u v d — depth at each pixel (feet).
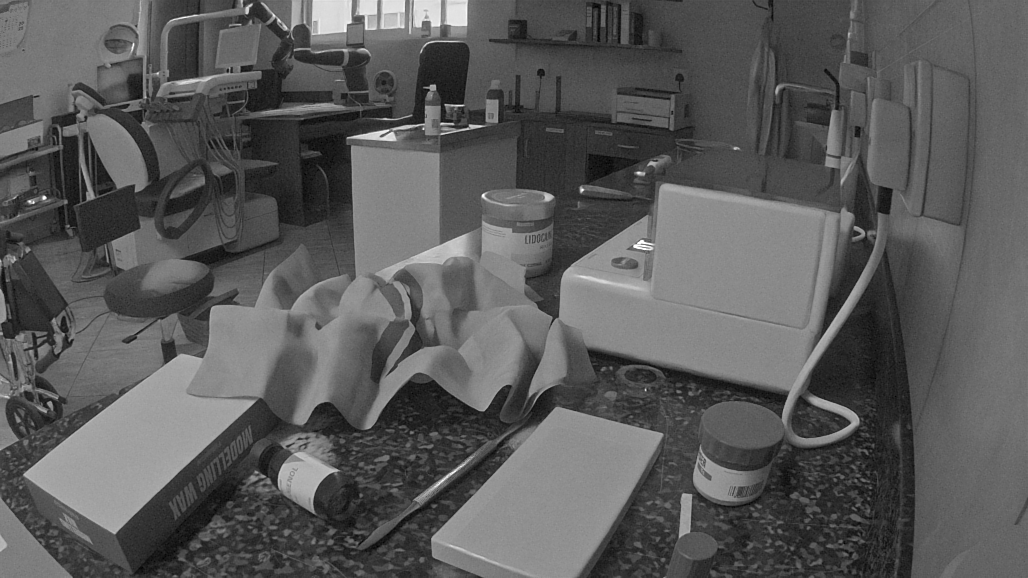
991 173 0.640
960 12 0.745
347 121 14.108
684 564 0.718
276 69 13.285
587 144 11.547
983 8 0.565
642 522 1.084
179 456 1.050
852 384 1.529
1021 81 0.441
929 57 1.183
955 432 0.651
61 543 0.868
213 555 0.945
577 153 11.702
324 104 14.776
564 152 11.830
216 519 1.037
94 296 9.521
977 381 0.601
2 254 4.920
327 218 14.088
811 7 9.770
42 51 11.632
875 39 3.181
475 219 7.988
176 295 5.385
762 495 1.130
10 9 10.042
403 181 7.420
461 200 7.631
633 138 11.059
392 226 7.700
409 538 1.044
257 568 0.934
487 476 1.223
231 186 10.805
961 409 0.651
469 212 7.836
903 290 1.472
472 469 1.244
